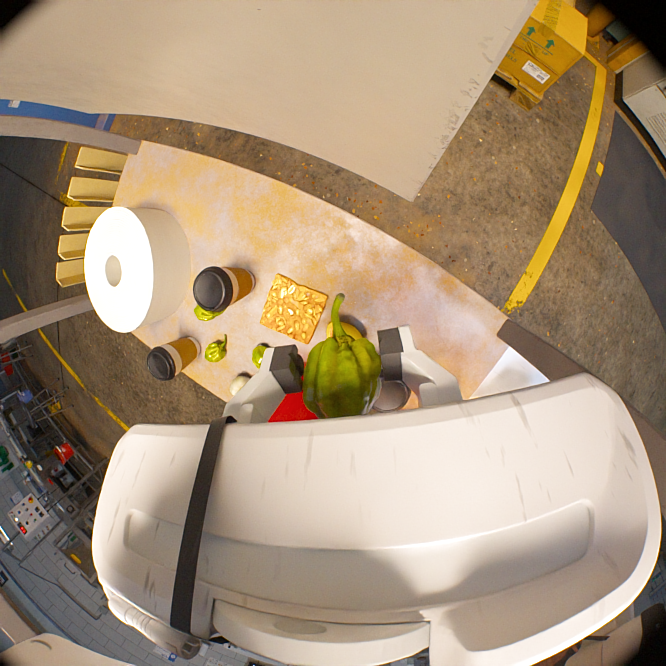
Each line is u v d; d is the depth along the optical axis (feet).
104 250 1.217
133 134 3.404
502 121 2.201
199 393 4.988
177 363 1.392
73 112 2.435
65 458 6.230
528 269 2.869
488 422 0.194
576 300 2.746
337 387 0.352
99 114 3.079
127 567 0.166
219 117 0.338
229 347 1.599
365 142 0.241
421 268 1.191
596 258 2.409
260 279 1.403
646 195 1.483
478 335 1.222
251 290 1.412
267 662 6.894
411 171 0.258
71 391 6.959
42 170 4.222
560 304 2.860
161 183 1.328
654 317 2.134
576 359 3.006
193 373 1.751
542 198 2.450
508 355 1.730
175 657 5.285
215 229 1.361
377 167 0.310
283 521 0.188
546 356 0.757
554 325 2.986
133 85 0.207
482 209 2.798
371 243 1.209
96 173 3.870
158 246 1.190
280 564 0.167
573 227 2.413
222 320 1.547
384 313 1.310
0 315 8.449
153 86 0.214
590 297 2.639
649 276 1.983
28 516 3.627
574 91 1.380
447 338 1.271
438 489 0.172
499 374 1.796
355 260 1.255
